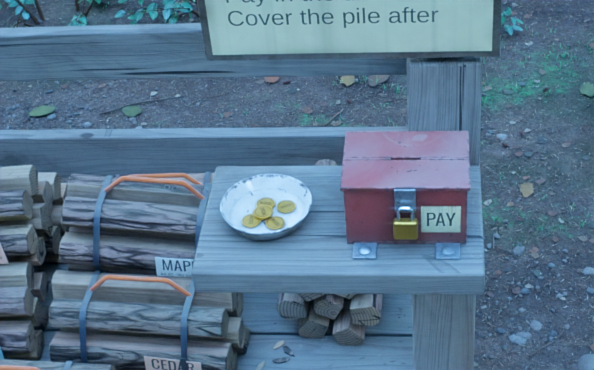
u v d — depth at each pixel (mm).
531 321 2429
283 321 2345
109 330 2163
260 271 1321
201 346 2162
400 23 1312
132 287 2205
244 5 1314
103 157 2619
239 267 1329
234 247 1356
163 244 2225
